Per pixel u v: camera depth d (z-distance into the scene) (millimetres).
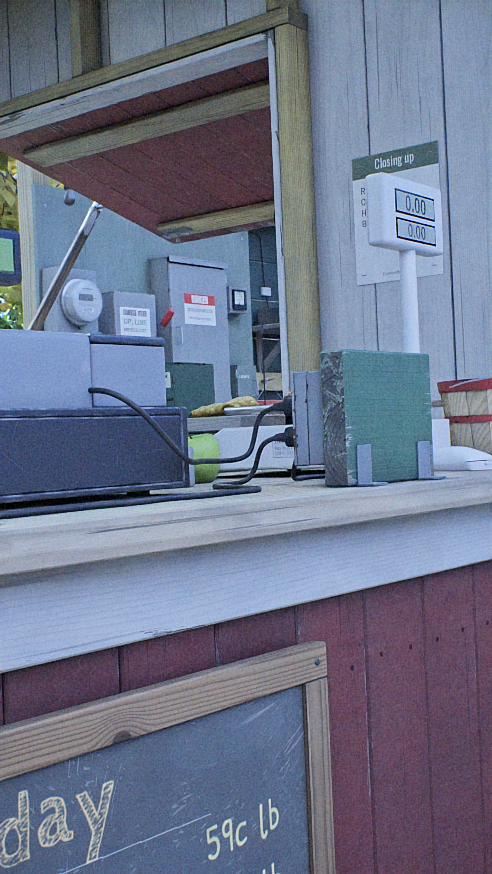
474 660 1659
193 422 2436
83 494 1261
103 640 1073
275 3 2584
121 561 1095
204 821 1154
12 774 960
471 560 1623
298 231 2569
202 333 5000
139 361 1364
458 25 2385
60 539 970
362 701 1434
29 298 4491
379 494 1352
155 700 1094
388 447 1439
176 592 1152
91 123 3266
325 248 2610
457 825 1605
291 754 1267
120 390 1338
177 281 4887
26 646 1002
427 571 1529
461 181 2390
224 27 2678
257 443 1832
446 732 1590
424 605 1557
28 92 3234
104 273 4721
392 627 1493
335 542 1368
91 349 1307
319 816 1290
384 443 1432
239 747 1200
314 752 1287
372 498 1341
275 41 2586
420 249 1842
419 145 2448
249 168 3425
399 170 2481
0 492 1173
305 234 2589
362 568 1410
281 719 1256
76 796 1024
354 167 2553
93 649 1063
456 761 1609
